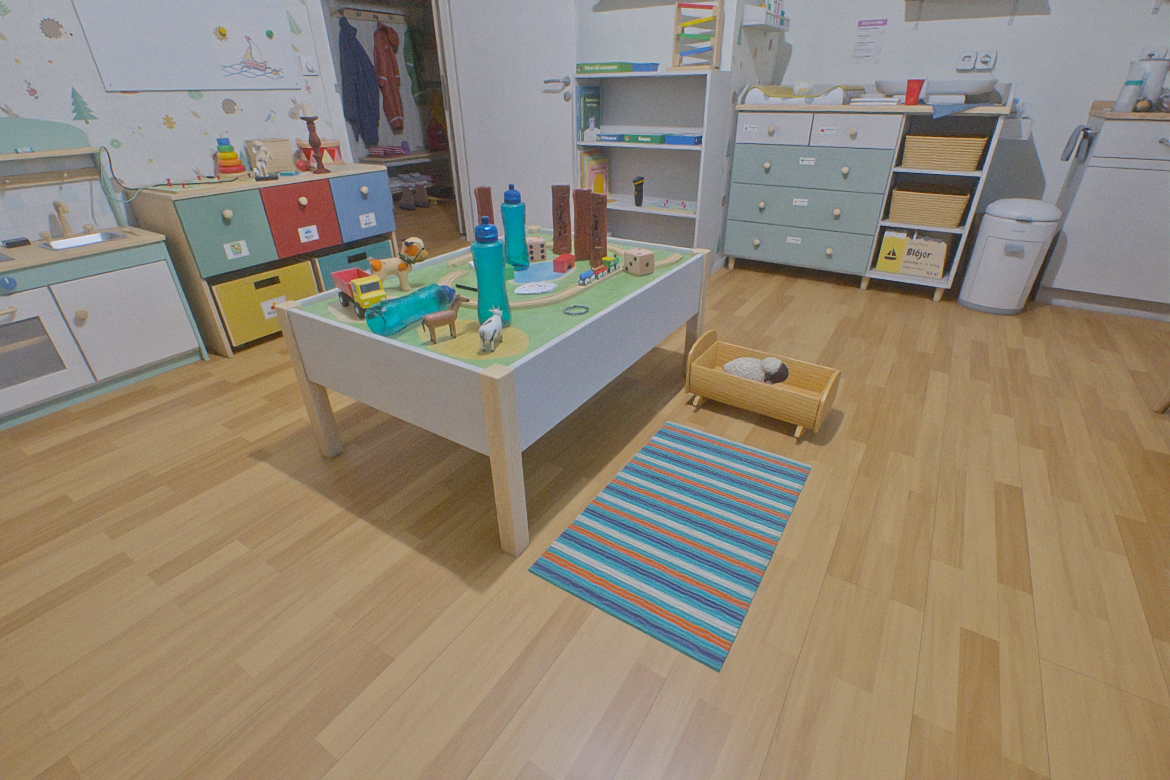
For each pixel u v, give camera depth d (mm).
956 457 1576
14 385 1736
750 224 3019
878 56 2946
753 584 1173
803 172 2762
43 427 1773
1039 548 1258
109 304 1890
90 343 1872
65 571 1227
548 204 3349
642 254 1615
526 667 1015
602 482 1495
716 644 1047
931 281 2668
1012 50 2647
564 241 1850
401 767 863
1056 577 1182
